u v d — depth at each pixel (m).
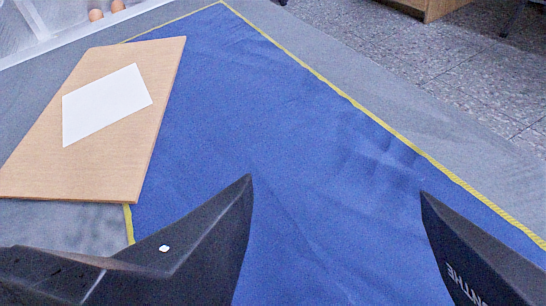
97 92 0.337
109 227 0.212
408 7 1.611
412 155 0.199
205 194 0.212
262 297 0.158
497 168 0.181
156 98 0.303
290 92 0.271
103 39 0.450
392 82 0.253
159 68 0.344
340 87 0.262
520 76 1.154
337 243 0.169
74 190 0.238
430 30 1.481
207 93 0.296
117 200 0.221
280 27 0.360
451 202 0.172
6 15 0.742
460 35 1.404
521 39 1.297
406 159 0.198
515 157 0.184
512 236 0.154
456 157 0.192
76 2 0.903
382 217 0.175
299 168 0.210
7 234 0.227
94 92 0.338
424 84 1.234
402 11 1.656
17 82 0.410
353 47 1.520
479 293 0.065
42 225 0.226
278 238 0.178
